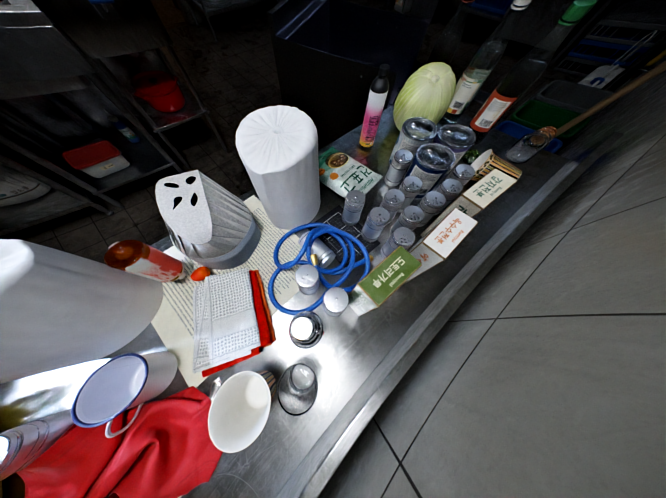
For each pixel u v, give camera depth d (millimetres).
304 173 403
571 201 488
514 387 207
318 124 1115
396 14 985
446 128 565
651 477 129
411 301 466
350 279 486
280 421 369
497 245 450
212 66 2481
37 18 953
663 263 220
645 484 129
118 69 1513
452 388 263
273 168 363
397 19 995
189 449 351
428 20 959
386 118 769
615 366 172
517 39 2463
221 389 302
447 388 270
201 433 358
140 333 429
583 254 300
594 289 239
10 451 291
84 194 1439
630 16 2181
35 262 286
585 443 150
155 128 1444
